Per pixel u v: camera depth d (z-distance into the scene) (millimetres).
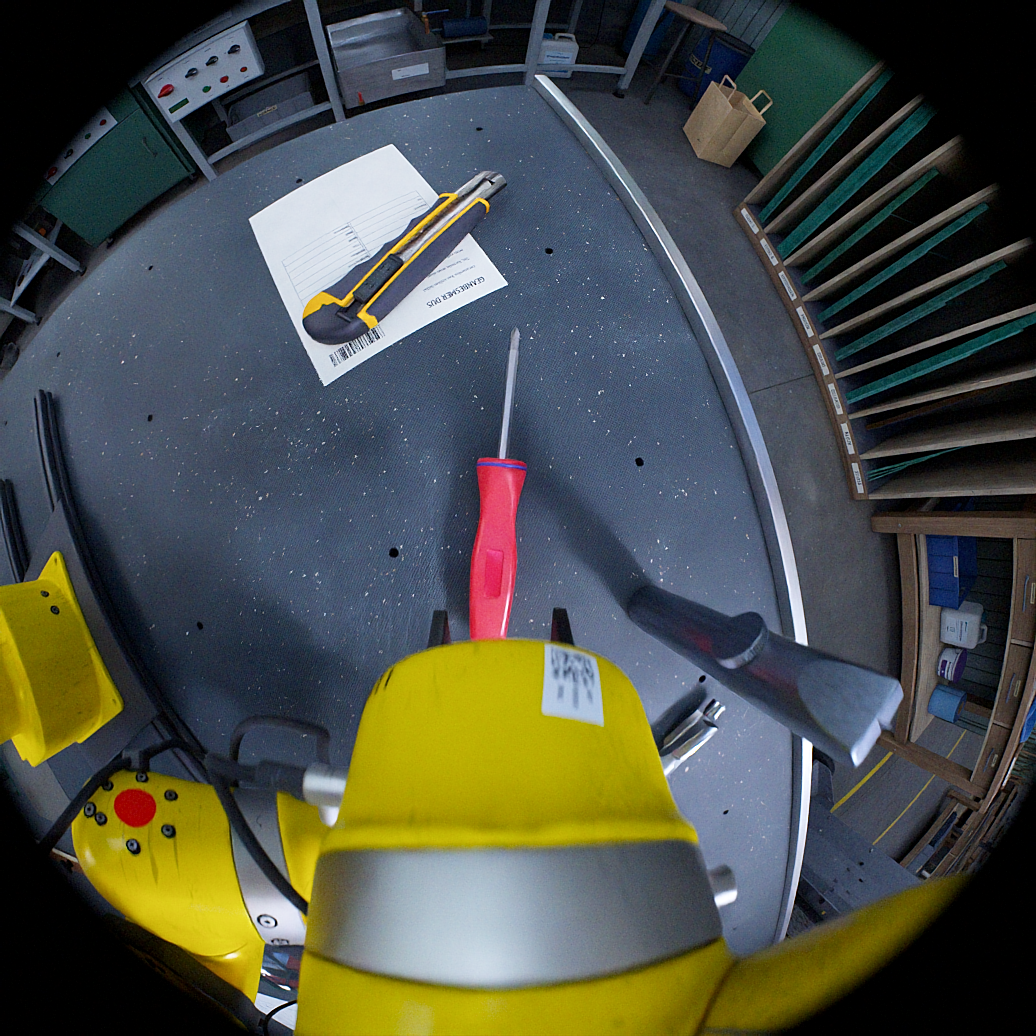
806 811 235
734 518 235
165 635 193
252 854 62
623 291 227
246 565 202
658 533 229
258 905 67
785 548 224
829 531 1202
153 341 190
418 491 214
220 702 198
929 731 1388
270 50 612
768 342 1173
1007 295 442
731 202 1172
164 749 110
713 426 233
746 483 236
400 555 213
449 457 215
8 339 715
